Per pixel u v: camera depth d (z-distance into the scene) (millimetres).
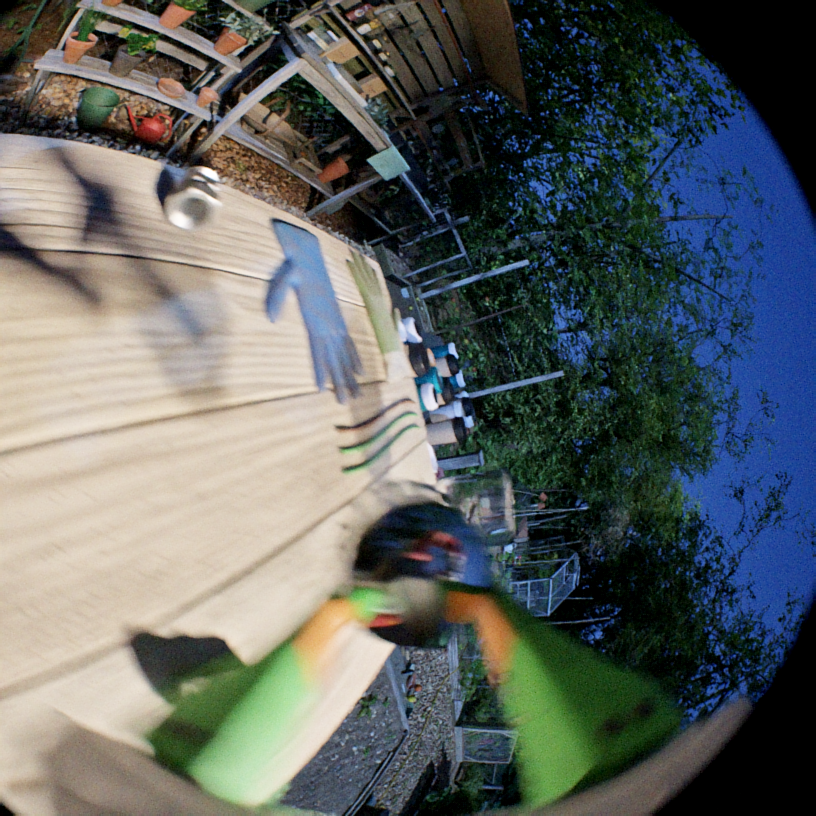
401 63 965
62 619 86
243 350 242
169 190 194
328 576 266
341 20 580
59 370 120
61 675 68
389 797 1073
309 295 319
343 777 824
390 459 420
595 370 3586
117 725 75
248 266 264
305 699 54
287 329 295
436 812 1214
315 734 182
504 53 638
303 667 58
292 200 1807
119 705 85
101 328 145
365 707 1168
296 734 168
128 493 144
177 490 171
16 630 60
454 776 2384
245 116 1003
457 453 3839
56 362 119
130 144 803
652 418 2639
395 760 1332
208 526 182
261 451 237
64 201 116
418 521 84
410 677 1545
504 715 2425
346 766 871
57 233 115
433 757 1827
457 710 2620
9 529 79
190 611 151
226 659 157
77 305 131
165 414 177
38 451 104
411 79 1101
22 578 76
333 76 779
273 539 225
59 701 57
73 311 129
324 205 1823
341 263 430
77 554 108
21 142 70
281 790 559
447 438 973
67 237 122
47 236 110
